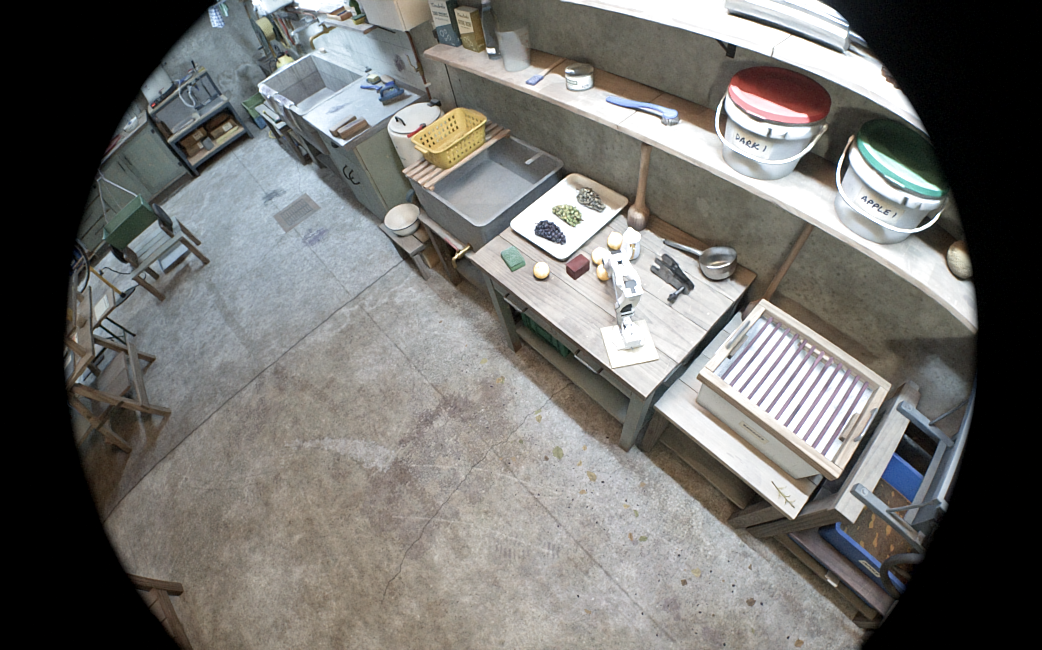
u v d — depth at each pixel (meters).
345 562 1.842
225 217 3.469
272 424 2.286
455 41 1.513
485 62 1.424
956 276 0.709
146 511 2.110
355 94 2.410
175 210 3.750
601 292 1.429
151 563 1.938
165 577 1.890
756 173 0.908
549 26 1.304
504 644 1.584
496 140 1.852
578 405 2.066
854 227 0.795
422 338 2.426
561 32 1.287
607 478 1.866
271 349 2.573
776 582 1.532
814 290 1.233
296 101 3.154
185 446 2.301
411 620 1.678
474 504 1.899
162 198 3.924
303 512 1.994
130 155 3.359
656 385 1.227
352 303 2.657
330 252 2.950
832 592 1.463
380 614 1.705
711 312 1.322
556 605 1.634
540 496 1.872
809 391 1.115
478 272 2.437
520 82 1.304
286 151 3.869
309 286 2.806
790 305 1.355
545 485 1.894
